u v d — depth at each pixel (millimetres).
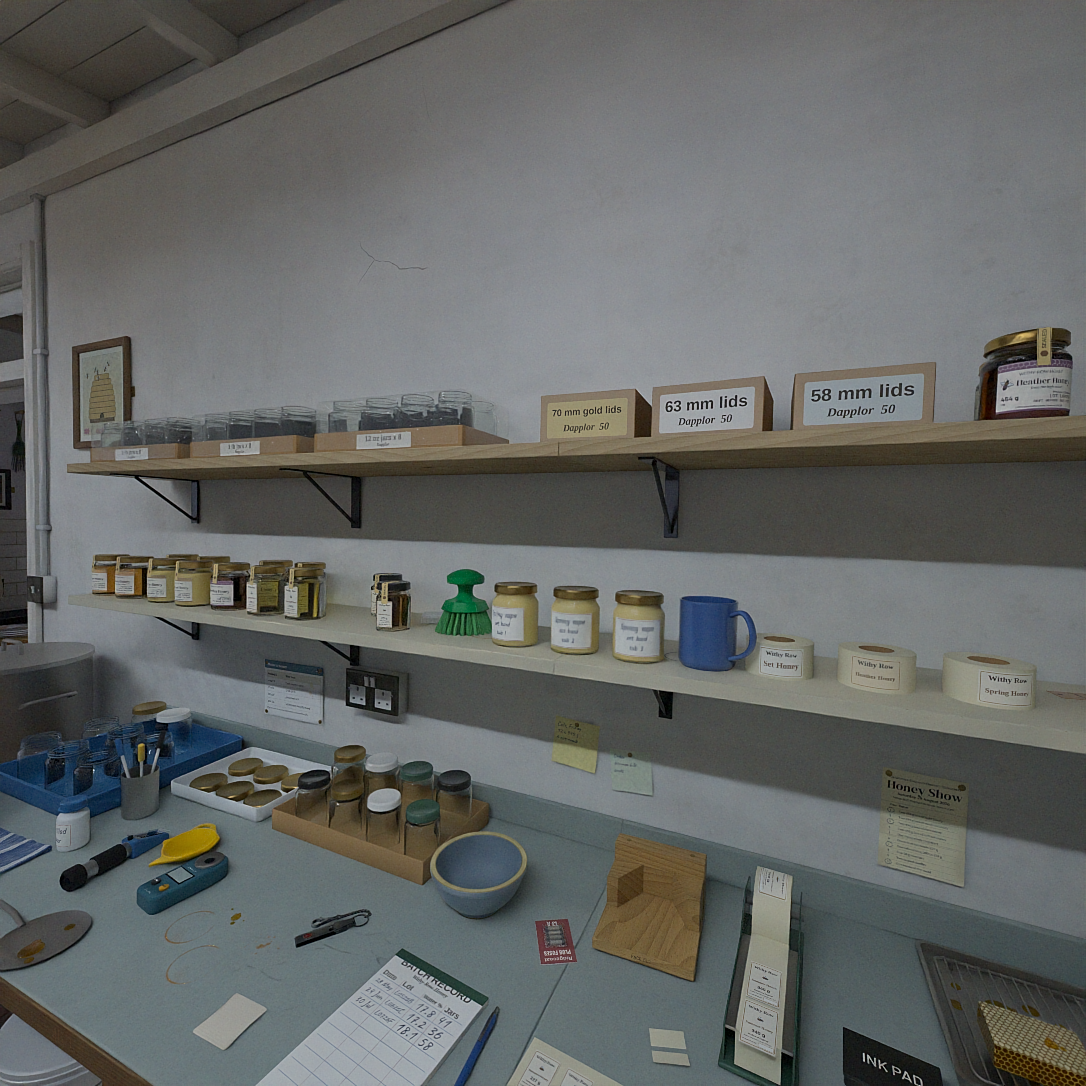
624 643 779
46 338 1767
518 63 1049
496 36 1067
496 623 868
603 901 860
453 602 960
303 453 987
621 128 968
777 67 862
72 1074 1062
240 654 1422
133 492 1598
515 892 826
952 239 775
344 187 1239
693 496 931
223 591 1135
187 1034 630
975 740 778
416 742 1191
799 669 709
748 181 883
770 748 890
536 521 1056
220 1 1256
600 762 1014
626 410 788
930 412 637
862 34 814
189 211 1461
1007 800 764
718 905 858
